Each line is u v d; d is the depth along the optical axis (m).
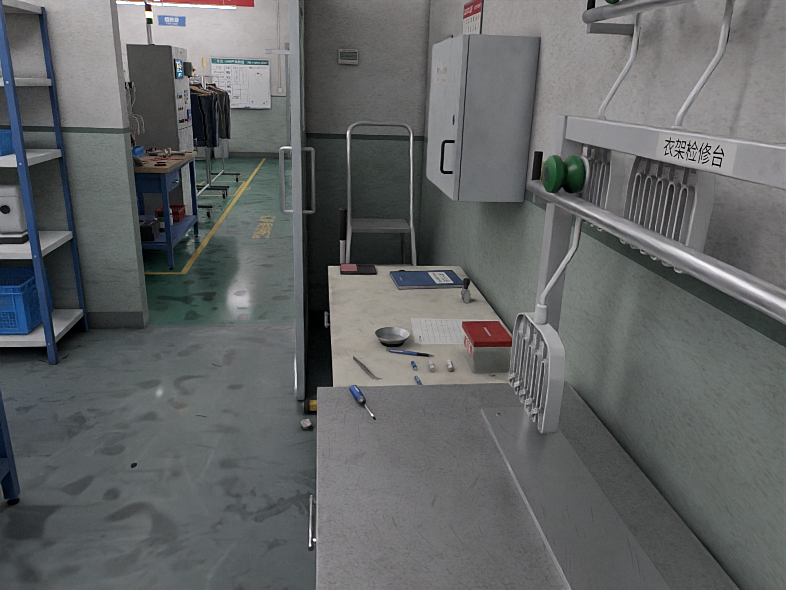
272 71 11.905
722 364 0.951
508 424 1.271
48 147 3.451
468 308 2.140
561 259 1.188
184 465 2.504
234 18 11.533
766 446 0.858
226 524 2.181
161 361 3.409
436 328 1.953
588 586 0.862
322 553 0.922
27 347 3.524
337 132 3.604
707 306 0.987
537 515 1.002
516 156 1.820
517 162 1.826
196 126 6.911
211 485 2.387
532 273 1.801
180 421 2.823
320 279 3.881
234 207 7.550
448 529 0.981
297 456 2.591
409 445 1.206
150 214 6.135
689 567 0.920
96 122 3.438
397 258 3.894
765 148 0.611
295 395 3.092
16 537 2.084
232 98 11.965
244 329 3.884
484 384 1.465
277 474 2.468
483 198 1.850
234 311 4.179
